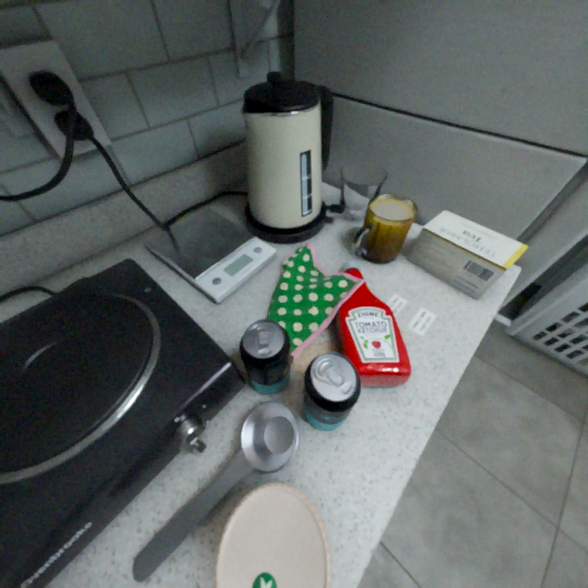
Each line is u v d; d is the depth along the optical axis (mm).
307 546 170
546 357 1331
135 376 276
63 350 299
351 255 499
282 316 390
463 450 1089
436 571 889
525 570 889
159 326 325
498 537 937
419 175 514
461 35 378
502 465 1061
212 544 259
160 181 517
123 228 513
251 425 295
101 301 337
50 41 329
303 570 164
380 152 540
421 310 418
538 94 360
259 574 164
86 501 229
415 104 457
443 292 440
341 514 270
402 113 480
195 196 587
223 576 164
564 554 910
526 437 1119
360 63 480
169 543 250
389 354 317
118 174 353
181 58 463
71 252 474
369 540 259
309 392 250
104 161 456
